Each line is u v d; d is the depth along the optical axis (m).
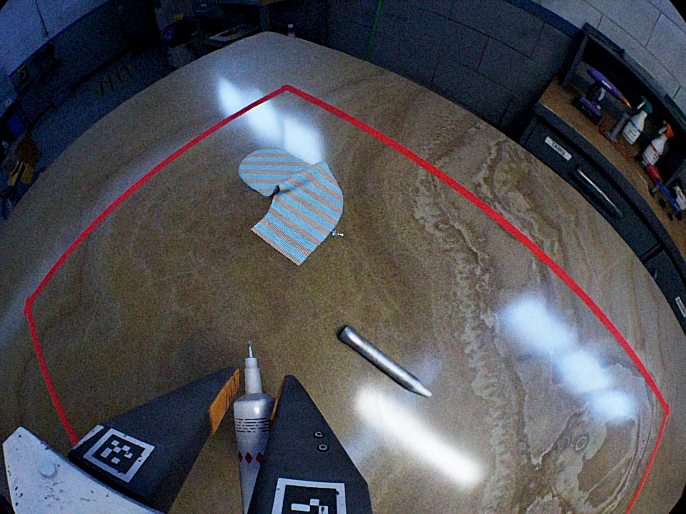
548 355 0.282
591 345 0.285
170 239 0.337
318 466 0.069
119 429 0.060
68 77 2.298
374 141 0.430
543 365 0.277
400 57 1.370
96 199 0.367
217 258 0.327
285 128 0.439
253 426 0.108
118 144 0.431
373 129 0.444
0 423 0.149
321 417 0.097
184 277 0.314
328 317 0.301
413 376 0.263
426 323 0.301
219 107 0.471
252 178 0.382
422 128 0.455
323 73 0.534
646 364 0.260
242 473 0.101
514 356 0.283
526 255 0.347
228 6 1.299
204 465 0.219
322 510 0.051
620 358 0.271
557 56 0.757
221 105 0.474
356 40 1.465
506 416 0.251
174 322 0.288
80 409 0.220
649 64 0.384
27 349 0.237
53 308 0.276
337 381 0.271
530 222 0.374
